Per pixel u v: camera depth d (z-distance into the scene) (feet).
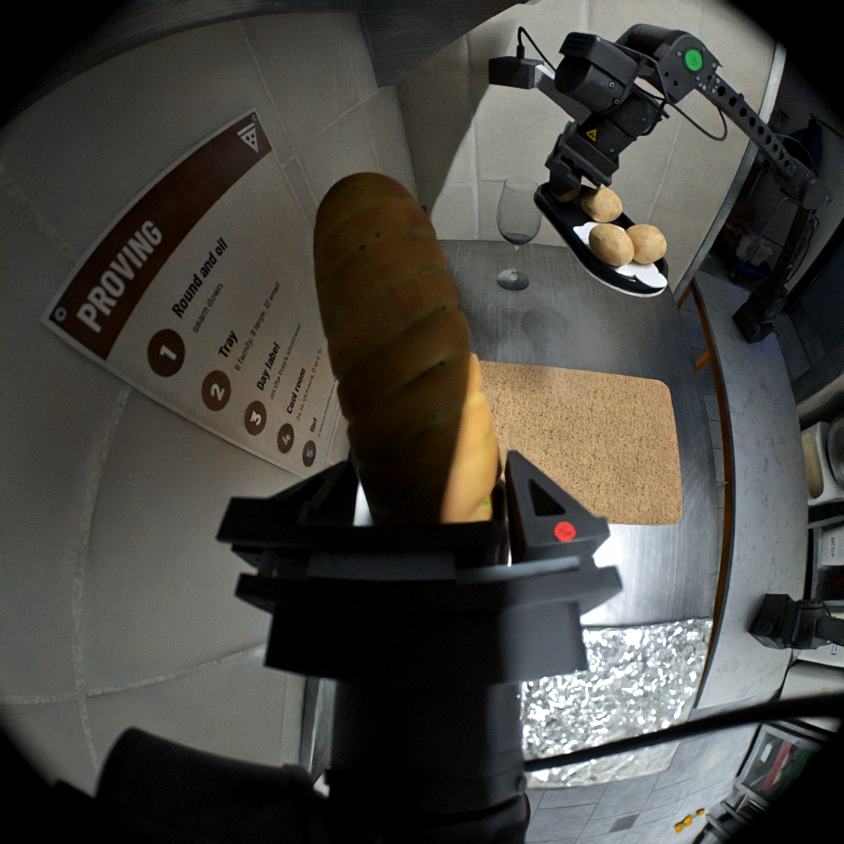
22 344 0.177
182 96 0.264
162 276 0.398
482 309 1.931
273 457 0.812
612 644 1.058
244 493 0.705
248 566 0.711
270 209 0.633
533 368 1.706
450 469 0.401
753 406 1.571
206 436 0.574
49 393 0.232
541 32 0.708
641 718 0.836
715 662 0.999
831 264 2.332
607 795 1.905
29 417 0.200
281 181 0.637
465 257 2.154
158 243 0.368
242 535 0.271
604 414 1.536
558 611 0.203
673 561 1.177
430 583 0.243
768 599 1.003
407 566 0.246
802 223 0.667
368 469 0.434
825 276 2.670
